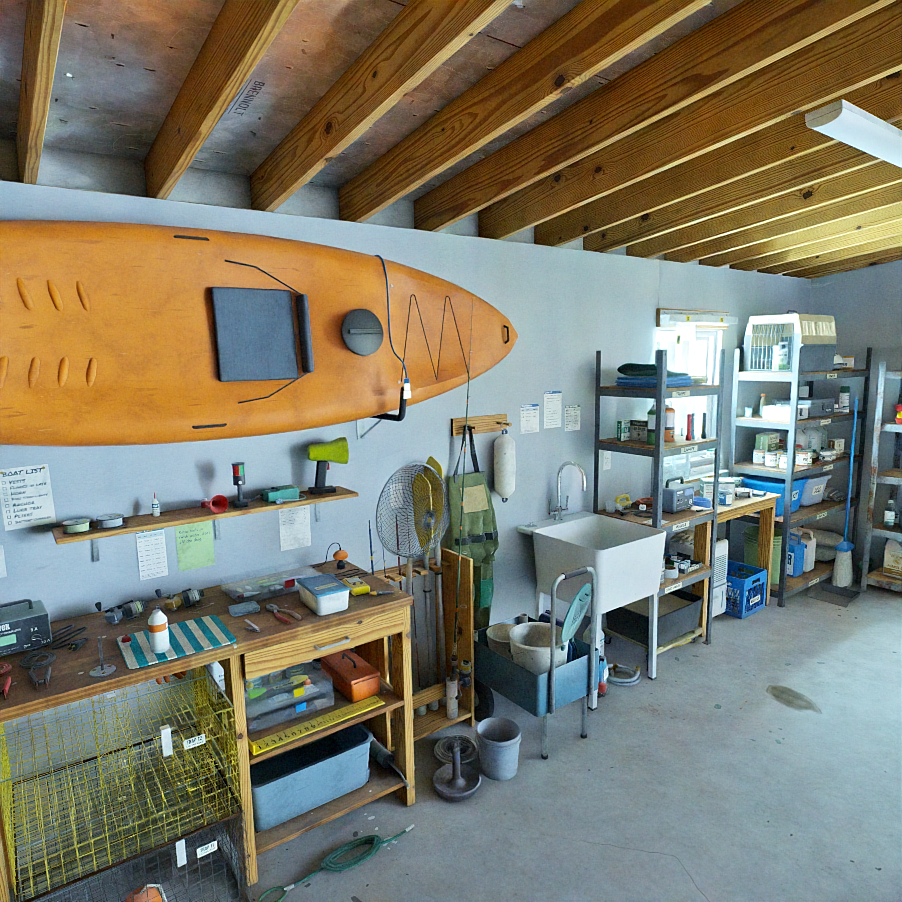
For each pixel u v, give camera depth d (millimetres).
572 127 2261
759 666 3673
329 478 2844
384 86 1750
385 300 2628
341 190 2838
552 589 2715
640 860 2280
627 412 4034
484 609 3355
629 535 3613
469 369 2707
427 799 2617
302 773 2338
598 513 3837
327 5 1607
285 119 2178
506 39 1824
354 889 2175
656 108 1984
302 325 2414
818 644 3932
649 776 2736
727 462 4809
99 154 2300
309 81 1953
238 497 2502
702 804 2558
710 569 3884
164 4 1545
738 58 1761
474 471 3300
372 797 2464
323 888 2180
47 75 1485
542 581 3457
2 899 1745
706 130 2281
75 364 2021
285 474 2718
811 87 1986
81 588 2299
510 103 1931
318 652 2232
